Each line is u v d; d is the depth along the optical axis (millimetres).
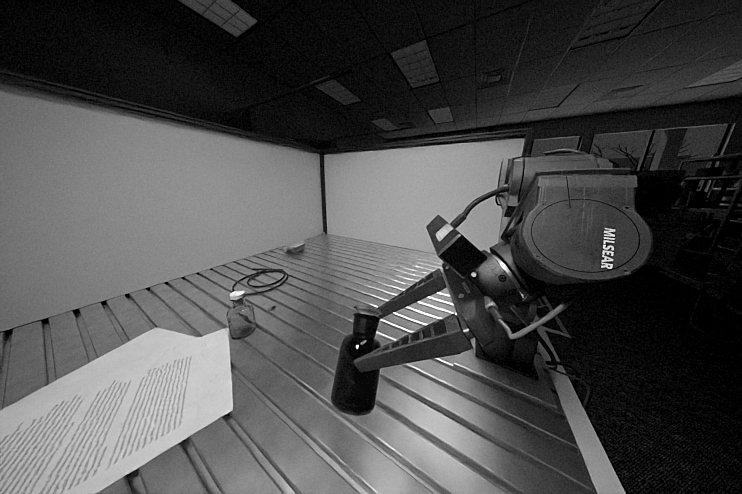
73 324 436
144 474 214
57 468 217
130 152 533
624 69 3067
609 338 1578
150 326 450
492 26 2302
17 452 229
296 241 1007
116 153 513
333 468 223
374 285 634
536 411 283
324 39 2558
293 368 342
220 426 258
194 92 2605
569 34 2398
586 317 1834
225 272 706
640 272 2878
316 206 1199
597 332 1643
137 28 2129
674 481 805
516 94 3954
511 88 3711
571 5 2021
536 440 250
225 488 206
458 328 156
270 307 499
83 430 250
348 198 1147
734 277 2769
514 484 212
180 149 622
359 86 3745
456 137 787
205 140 676
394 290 605
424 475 219
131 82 2140
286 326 443
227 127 713
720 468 845
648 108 4485
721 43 2497
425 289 263
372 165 1023
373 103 4501
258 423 262
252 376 326
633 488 784
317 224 1226
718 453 894
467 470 222
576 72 3170
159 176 588
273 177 920
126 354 362
